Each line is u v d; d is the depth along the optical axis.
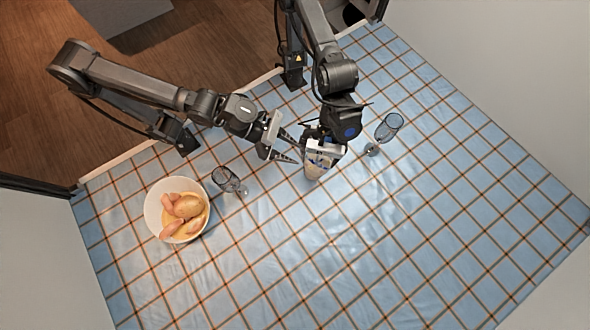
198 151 0.862
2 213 0.589
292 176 0.826
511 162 0.833
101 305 0.684
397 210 0.782
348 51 1.007
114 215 0.789
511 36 0.700
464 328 0.670
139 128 1.829
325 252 0.742
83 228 0.776
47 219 0.692
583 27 0.572
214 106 0.519
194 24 2.183
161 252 0.748
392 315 0.683
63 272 0.640
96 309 0.662
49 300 0.567
